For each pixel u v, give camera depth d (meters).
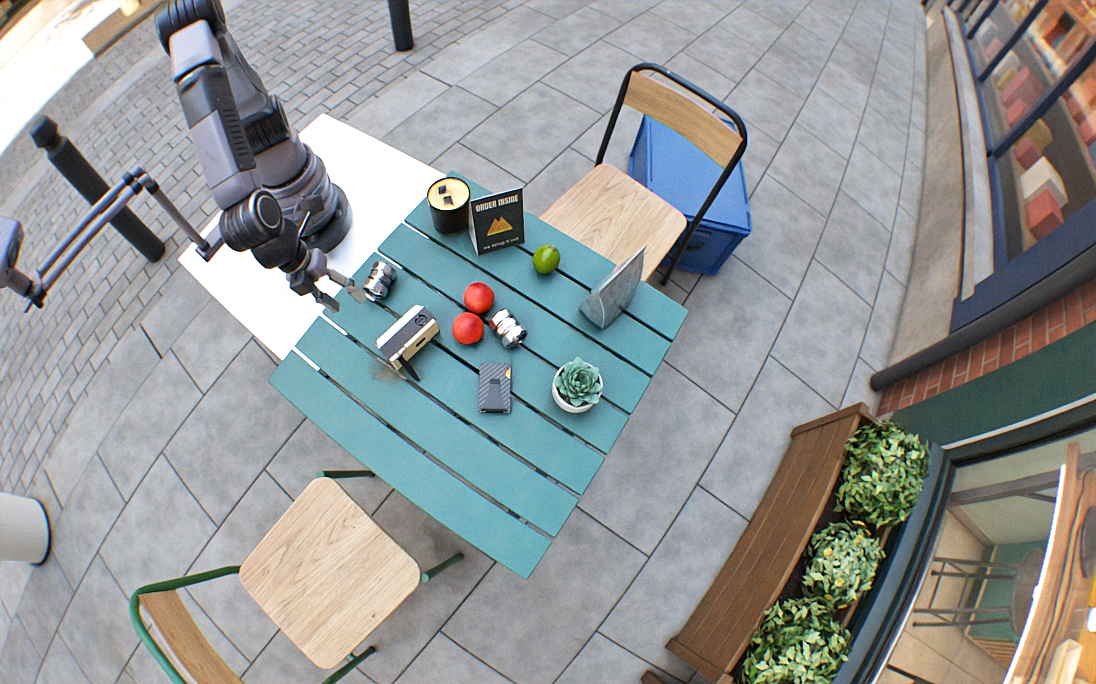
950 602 1.330
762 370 1.663
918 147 2.416
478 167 1.889
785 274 1.838
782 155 2.124
